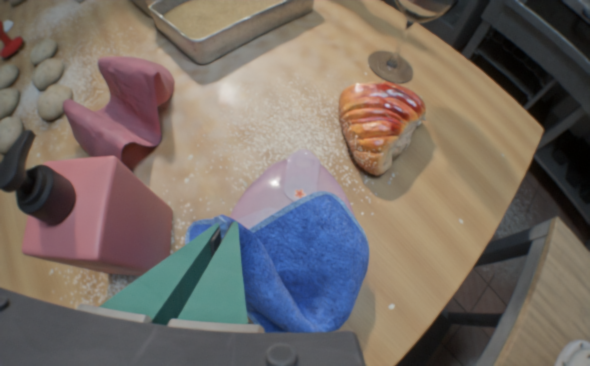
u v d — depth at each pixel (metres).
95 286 0.238
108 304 0.077
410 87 0.385
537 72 1.051
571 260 0.305
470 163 0.332
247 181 0.303
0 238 0.243
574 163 1.160
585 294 0.279
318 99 0.361
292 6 0.409
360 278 0.220
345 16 0.460
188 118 0.337
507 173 0.329
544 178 1.394
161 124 0.331
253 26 0.386
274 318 0.196
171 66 0.379
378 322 0.243
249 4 0.424
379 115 0.294
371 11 0.476
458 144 0.344
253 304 0.204
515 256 0.430
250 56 0.393
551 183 1.381
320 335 0.052
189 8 0.411
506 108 0.388
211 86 0.363
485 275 1.119
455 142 0.345
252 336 0.051
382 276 0.264
